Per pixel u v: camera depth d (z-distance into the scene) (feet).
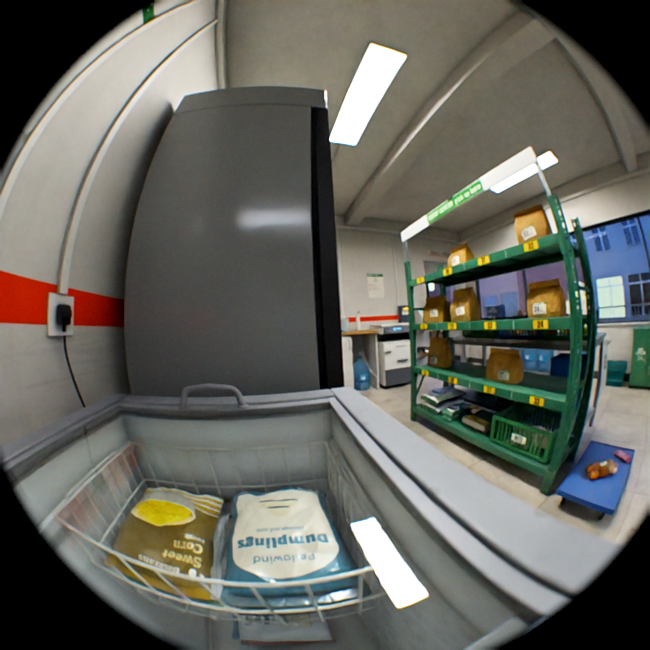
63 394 0.635
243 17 1.136
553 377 3.235
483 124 4.482
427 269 18.652
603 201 3.975
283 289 1.784
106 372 1.197
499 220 10.750
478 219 11.935
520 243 3.089
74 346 0.833
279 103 1.809
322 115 1.939
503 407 4.961
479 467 3.525
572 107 1.751
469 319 4.667
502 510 0.291
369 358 11.342
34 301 0.431
